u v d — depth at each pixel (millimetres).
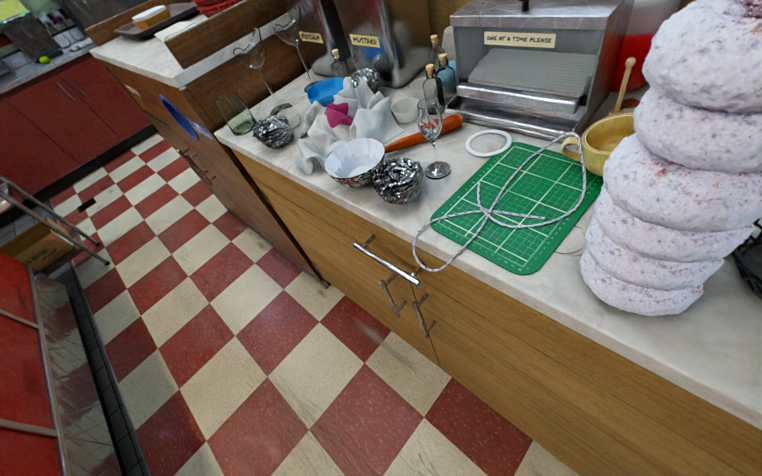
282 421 1253
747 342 311
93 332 1820
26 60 3112
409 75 823
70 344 1573
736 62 170
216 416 1331
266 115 926
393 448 1104
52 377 1289
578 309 370
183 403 1405
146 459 1290
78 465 1074
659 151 233
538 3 515
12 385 1124
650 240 268
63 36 3220
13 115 2726
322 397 1273
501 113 628
